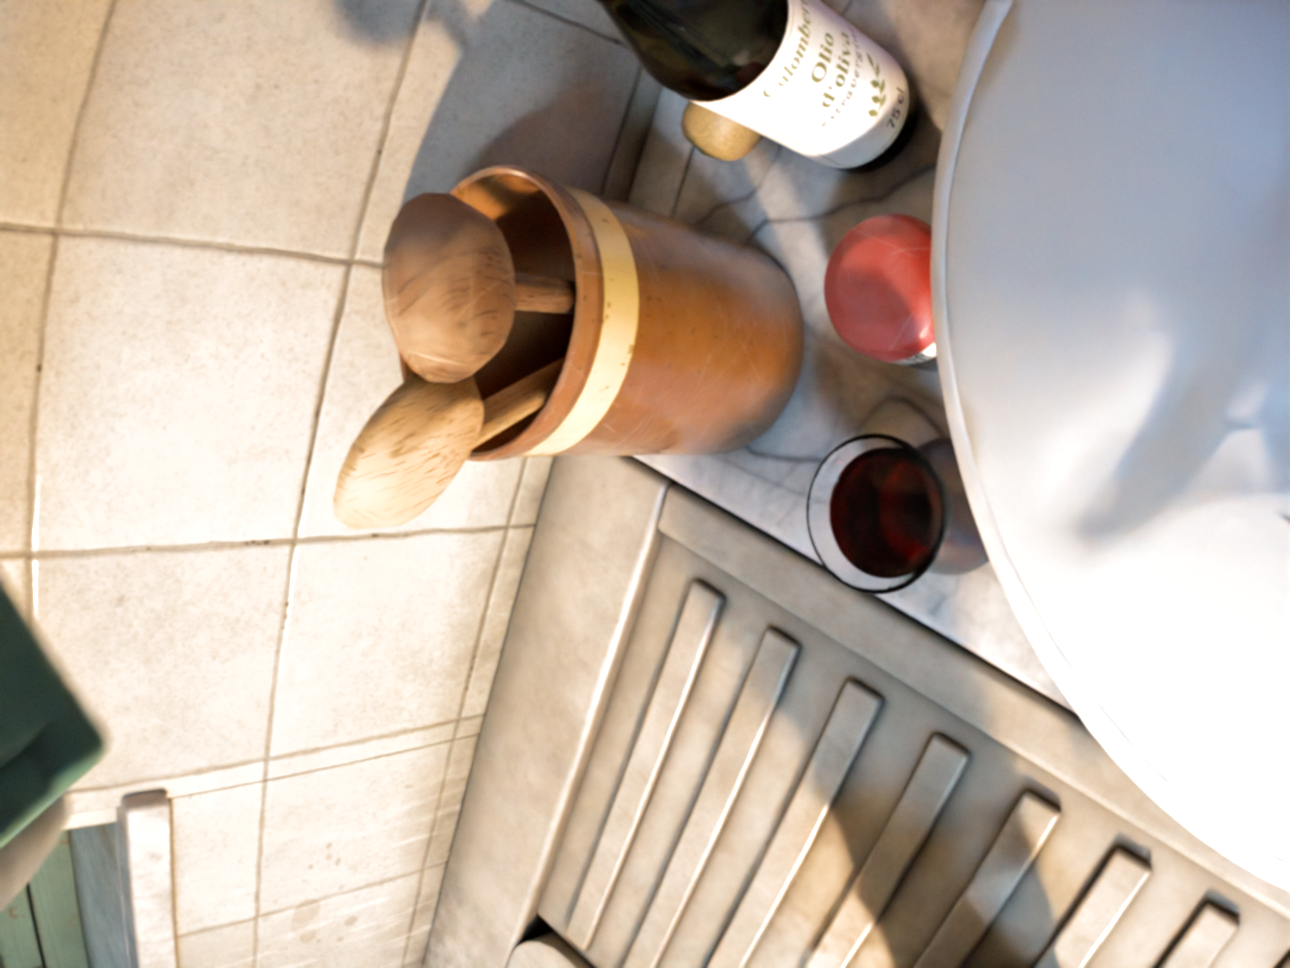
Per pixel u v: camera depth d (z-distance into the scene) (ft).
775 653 1.538
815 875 1.503
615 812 1.810
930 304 1.103
